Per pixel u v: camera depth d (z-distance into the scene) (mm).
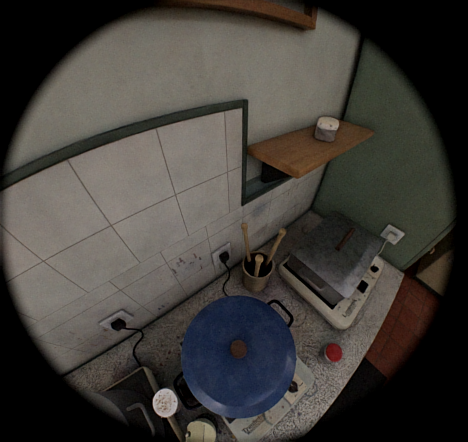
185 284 632
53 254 270
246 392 294
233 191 502
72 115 196
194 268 607
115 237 342
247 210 608
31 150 183
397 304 1353
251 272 716
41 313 305
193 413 424
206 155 374
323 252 610
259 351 348
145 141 278
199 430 333
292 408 421
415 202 564
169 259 494
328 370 487
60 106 180
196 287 702
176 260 517
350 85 587
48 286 290
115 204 305
